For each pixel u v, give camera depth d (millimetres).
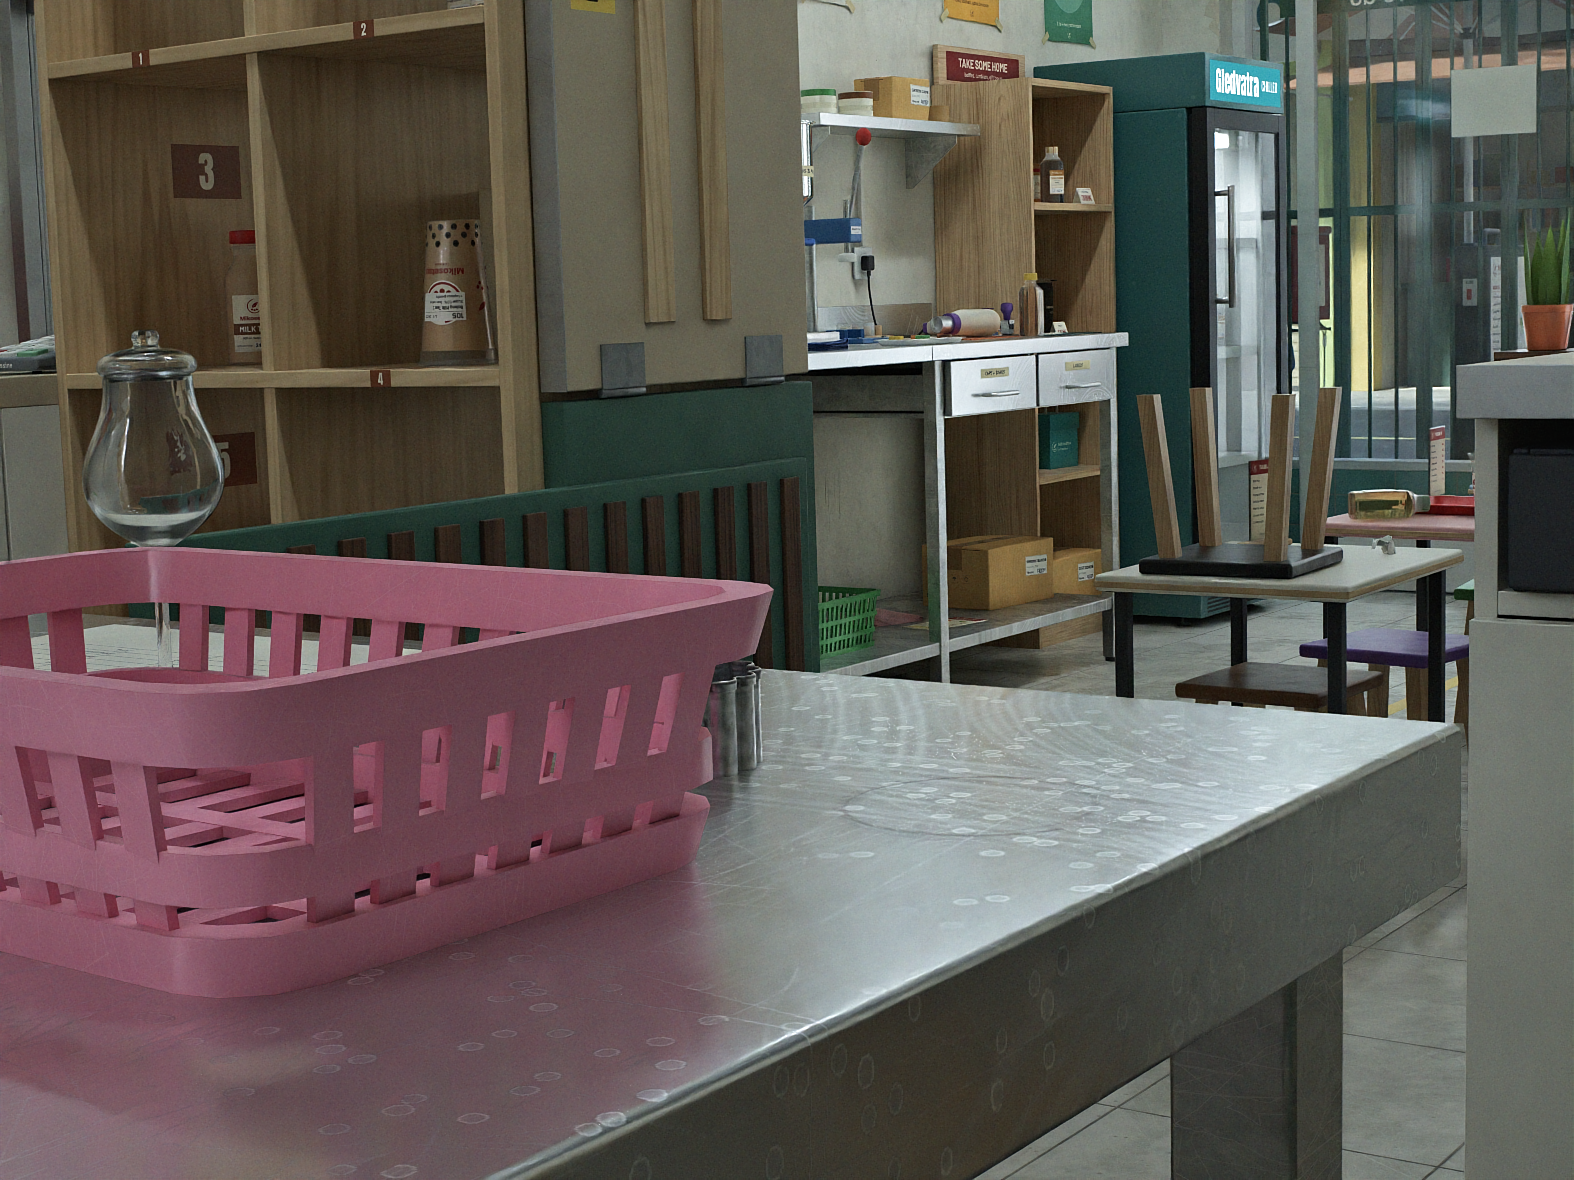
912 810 578
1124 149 6760
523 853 485
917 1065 435
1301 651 4494
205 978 436
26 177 3486
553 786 487
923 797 592
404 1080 387
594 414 2446
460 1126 365
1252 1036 647
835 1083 413
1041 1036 473
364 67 2680
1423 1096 2867
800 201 2717
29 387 2770
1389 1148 2699
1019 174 6375
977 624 5823
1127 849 531
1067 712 703
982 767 627
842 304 6205
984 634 5713
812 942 463
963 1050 448
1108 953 495
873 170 6296
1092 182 6766
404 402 2757
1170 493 3991
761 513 2640
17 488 2763
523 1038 408
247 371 2619
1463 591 5208
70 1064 400
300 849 435
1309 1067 651
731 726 623
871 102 6016
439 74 2779
